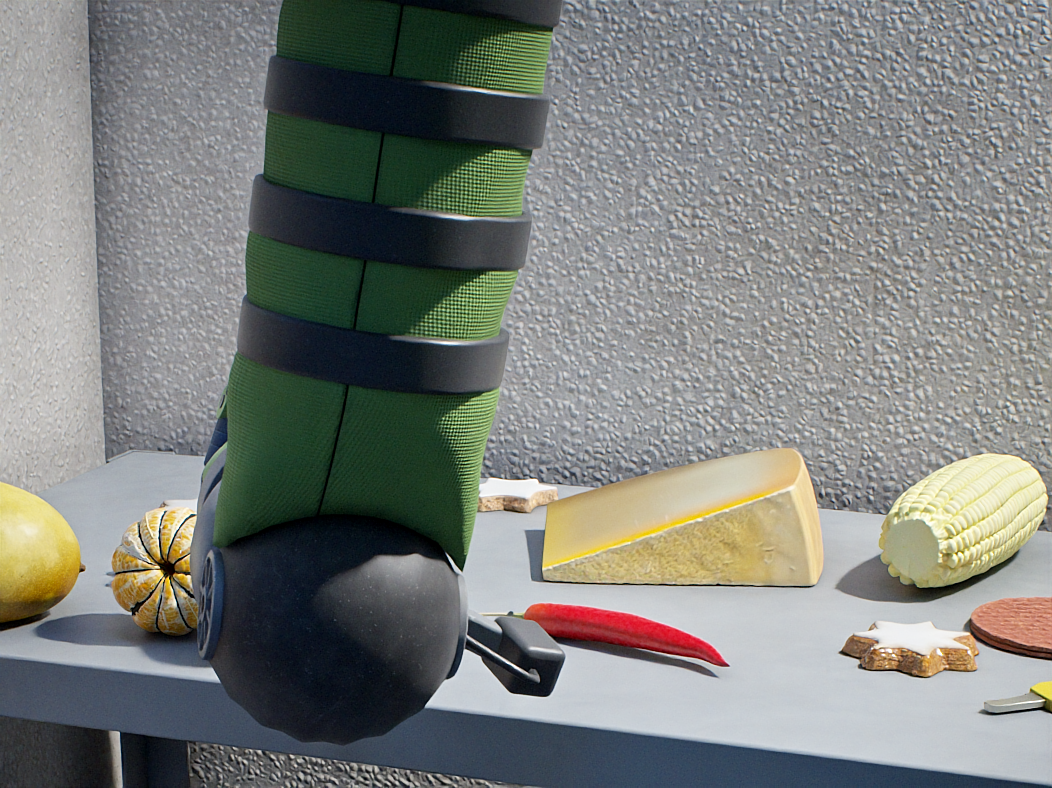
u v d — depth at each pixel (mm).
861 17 1152
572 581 1088
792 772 869
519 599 1064
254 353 626
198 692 961
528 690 747
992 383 1193
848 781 861
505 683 746
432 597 651
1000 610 1022
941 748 866
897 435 1224
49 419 1352
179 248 1354
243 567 648
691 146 1213
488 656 733
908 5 1140
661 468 1284
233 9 1287
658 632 970
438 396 621
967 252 1174
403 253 599
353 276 604
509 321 1289
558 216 1256
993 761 851
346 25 585
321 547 641
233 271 1345
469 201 601
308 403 618
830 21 1159
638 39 1203
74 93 1323
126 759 1432
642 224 1239
